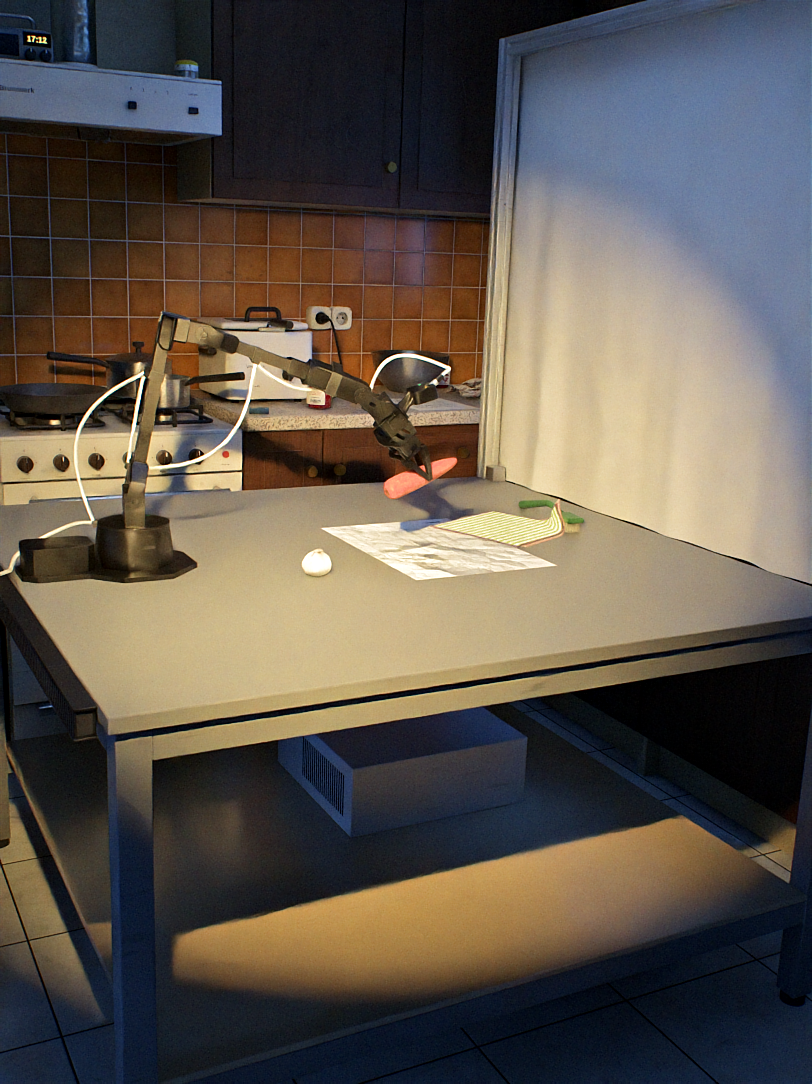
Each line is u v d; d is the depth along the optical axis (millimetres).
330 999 1777
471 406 3444
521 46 2730
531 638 1777
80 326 3404
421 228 3822
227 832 2271
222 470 3048
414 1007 1765
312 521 2489
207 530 2375
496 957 1899
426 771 2314
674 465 2437
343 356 3802
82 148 3294
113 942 1544
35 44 2894
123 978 1522
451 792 2354
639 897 2095
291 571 2096
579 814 2400
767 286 2183
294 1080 1945
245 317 3323
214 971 1834
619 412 2594
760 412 2229
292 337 3324
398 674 1604
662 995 2208
